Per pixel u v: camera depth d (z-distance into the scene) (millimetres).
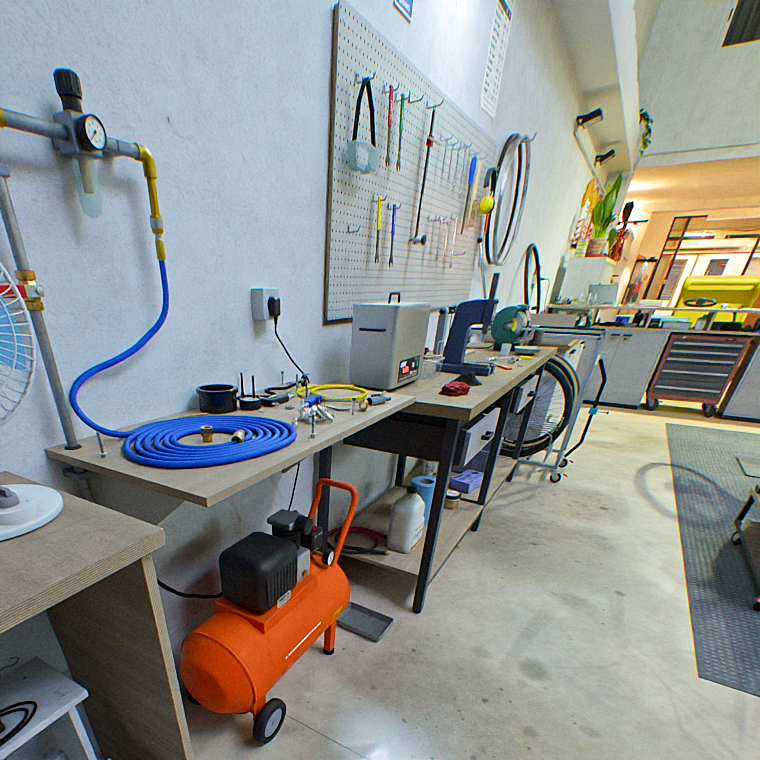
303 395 1360
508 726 1473
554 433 3187
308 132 1299
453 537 2209
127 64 853
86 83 808
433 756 1379
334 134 1360
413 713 1517
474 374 1766
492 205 2469
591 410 2934
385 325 1513
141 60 872
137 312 1027
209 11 952
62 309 891
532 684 1628
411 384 1771
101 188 883
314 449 975
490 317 1844
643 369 4971
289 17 1124
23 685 951
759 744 1418
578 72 3428
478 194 2479
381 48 1418
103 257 926
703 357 4681
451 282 2549
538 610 1997
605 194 6548
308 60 1217
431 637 1843
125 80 859
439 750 1397
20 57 722
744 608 2008
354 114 1407
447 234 2295
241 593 1272
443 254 2249
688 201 8839
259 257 1290
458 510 2472
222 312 1238
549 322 3276
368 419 1159
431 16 1630
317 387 1459
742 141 5778
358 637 1842
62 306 890
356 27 1297
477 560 2356
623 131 4751
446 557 2077
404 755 1382
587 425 2989
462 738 1434
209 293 1181
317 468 1961
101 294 946
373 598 2070
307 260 1472
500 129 2517
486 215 2605
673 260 15113
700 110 5846
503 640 1828
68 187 835
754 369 4509
